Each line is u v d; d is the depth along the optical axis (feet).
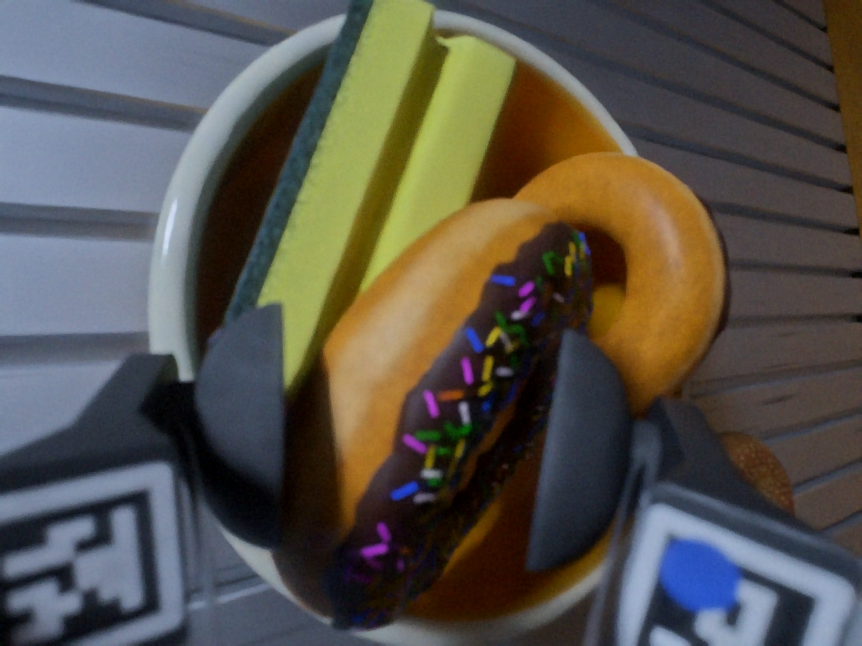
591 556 0.578
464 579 0.576
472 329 0.263
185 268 0.385
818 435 1.324
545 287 0.312
